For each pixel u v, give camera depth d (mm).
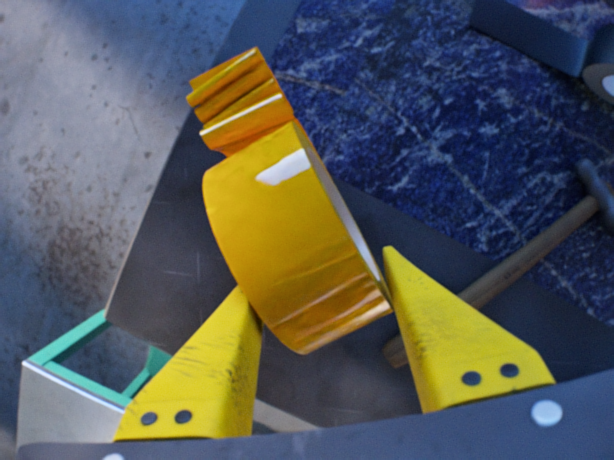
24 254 1525
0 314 1567
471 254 508
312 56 483
